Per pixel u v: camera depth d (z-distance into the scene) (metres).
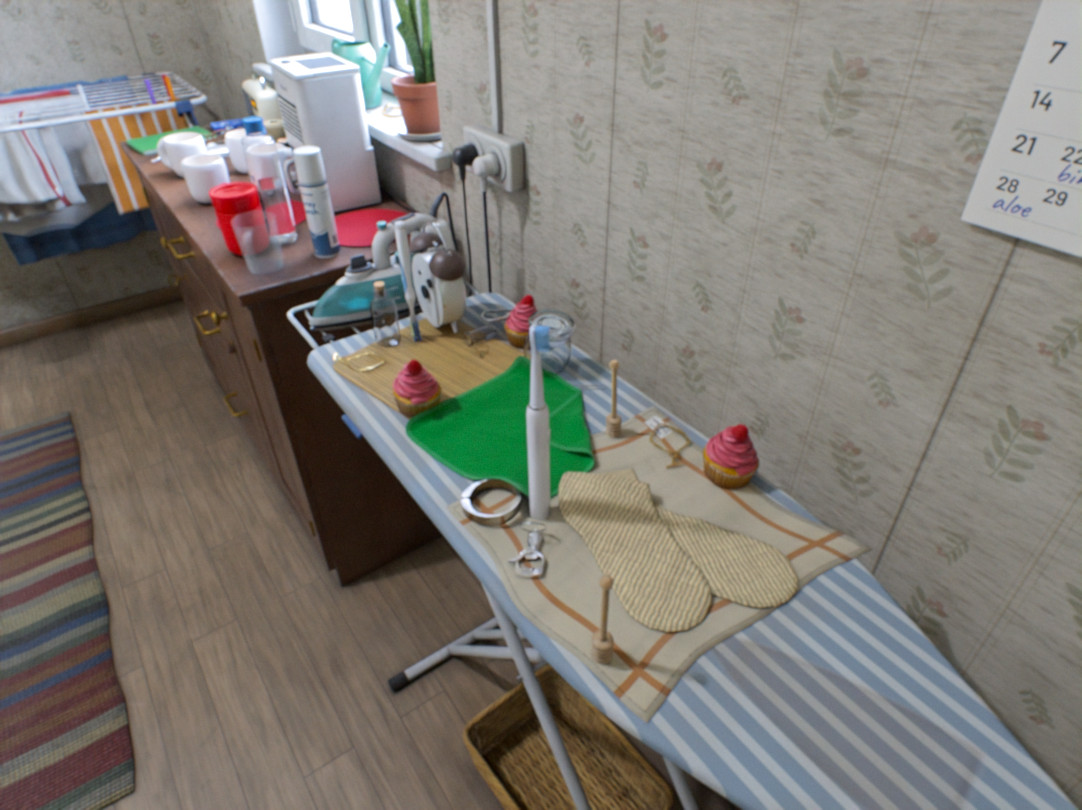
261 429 1.797
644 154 0.909
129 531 1.923
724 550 0.724
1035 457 0.635
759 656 0.629
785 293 0.802
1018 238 0.581
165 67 2.601
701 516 0.770
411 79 1.415
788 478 0.906
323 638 1.637
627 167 0.945
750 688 0.604
